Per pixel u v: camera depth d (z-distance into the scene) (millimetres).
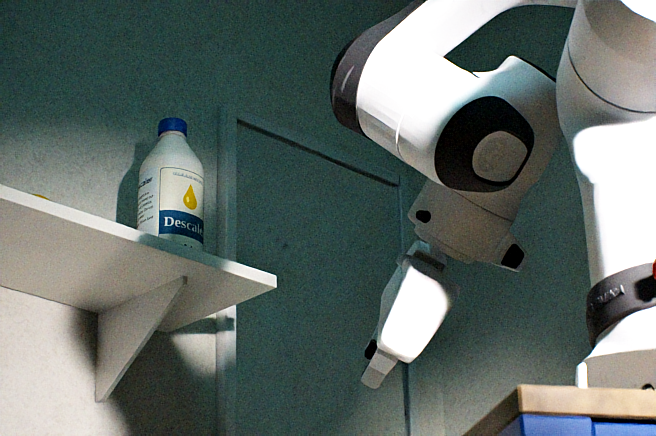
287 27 2597
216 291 2032
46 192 2104
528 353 2463
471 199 1335
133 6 2345
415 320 1300
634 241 987
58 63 2196
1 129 2082
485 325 2550
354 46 1318
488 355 2526
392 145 1296
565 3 1349
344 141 2608
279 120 2505
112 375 2031
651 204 991
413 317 1300
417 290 1301
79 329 2068
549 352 2431
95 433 2030
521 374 2462
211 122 2387
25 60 2152
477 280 2593
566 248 2466
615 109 1083
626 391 760
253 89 2483
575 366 2384
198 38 2428
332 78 1328
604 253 1005
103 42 2274
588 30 1040
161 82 2336
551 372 2417
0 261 1918
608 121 1087
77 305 2067
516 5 1374
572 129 1107
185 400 2164
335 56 2666
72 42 2229
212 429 2182
